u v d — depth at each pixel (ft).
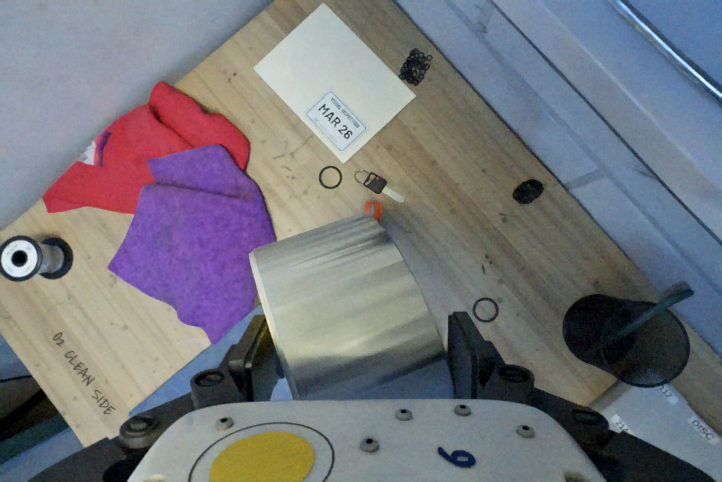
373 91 1.922
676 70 0.446
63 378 1.949
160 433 0.404
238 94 1.983
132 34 1.698
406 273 0.571
